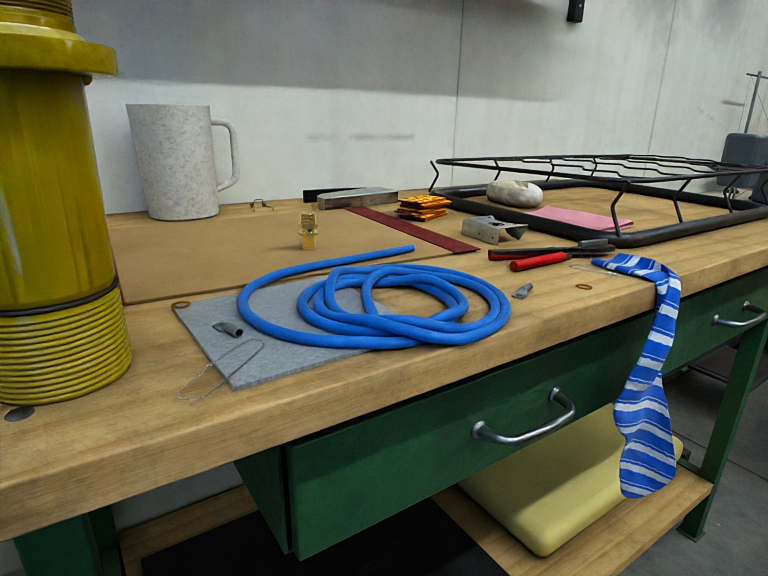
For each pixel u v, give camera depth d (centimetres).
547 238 77.1
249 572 93.5
